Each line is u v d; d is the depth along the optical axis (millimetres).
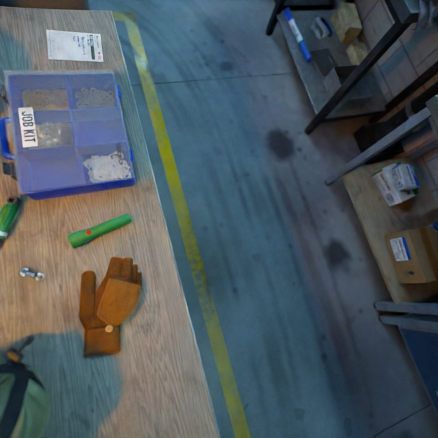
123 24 1872
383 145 1389
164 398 639
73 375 612
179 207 1603
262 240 1664
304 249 1712
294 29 1946
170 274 720
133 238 724
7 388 470
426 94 1573
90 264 682
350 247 1792
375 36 2023
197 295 1488
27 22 828
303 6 2100
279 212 1744
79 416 596
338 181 1919
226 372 1414
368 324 1670
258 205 1724
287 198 1786
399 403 1578
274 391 1441
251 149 1828
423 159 1887
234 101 1907
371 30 2042
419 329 1447
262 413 1400
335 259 1742
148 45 1872
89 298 650
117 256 702
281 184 1806
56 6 961
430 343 1401
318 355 1547
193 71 1898
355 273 1747
